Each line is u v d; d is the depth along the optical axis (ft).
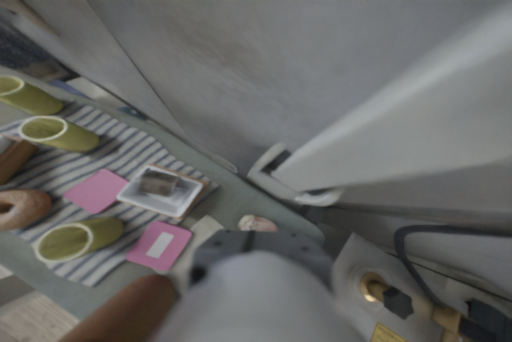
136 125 1.038
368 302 0.956
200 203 0.931
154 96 1.992
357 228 2.010
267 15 0.481
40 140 0.716
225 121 1.395
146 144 0.998
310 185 0.492
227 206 0.959
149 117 3.816
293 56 0.546
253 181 1.036
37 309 2.542
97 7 0.967
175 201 0.831
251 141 1.461
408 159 0.219
